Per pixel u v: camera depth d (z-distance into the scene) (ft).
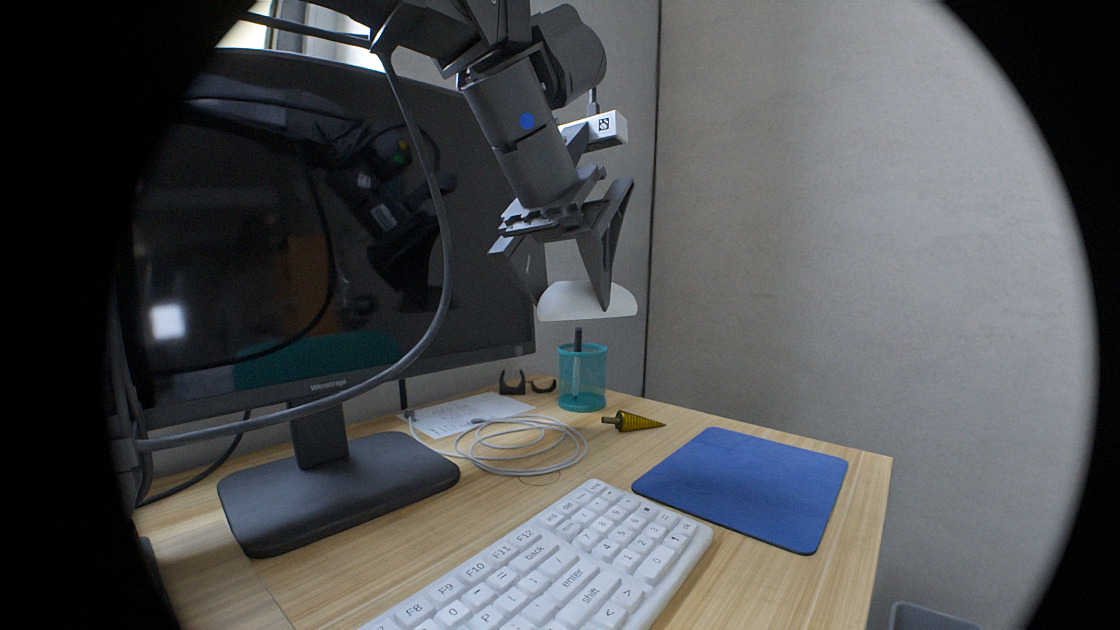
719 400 3.884
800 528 1.274
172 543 0.978
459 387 2.543
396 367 0.983
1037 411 2.475
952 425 2.825
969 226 2.560
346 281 1.329
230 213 1.058
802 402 3.452
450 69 1.025
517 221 1.217
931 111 2.546
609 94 3.183
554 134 1.099
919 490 3.020
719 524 1.306
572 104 2.891
